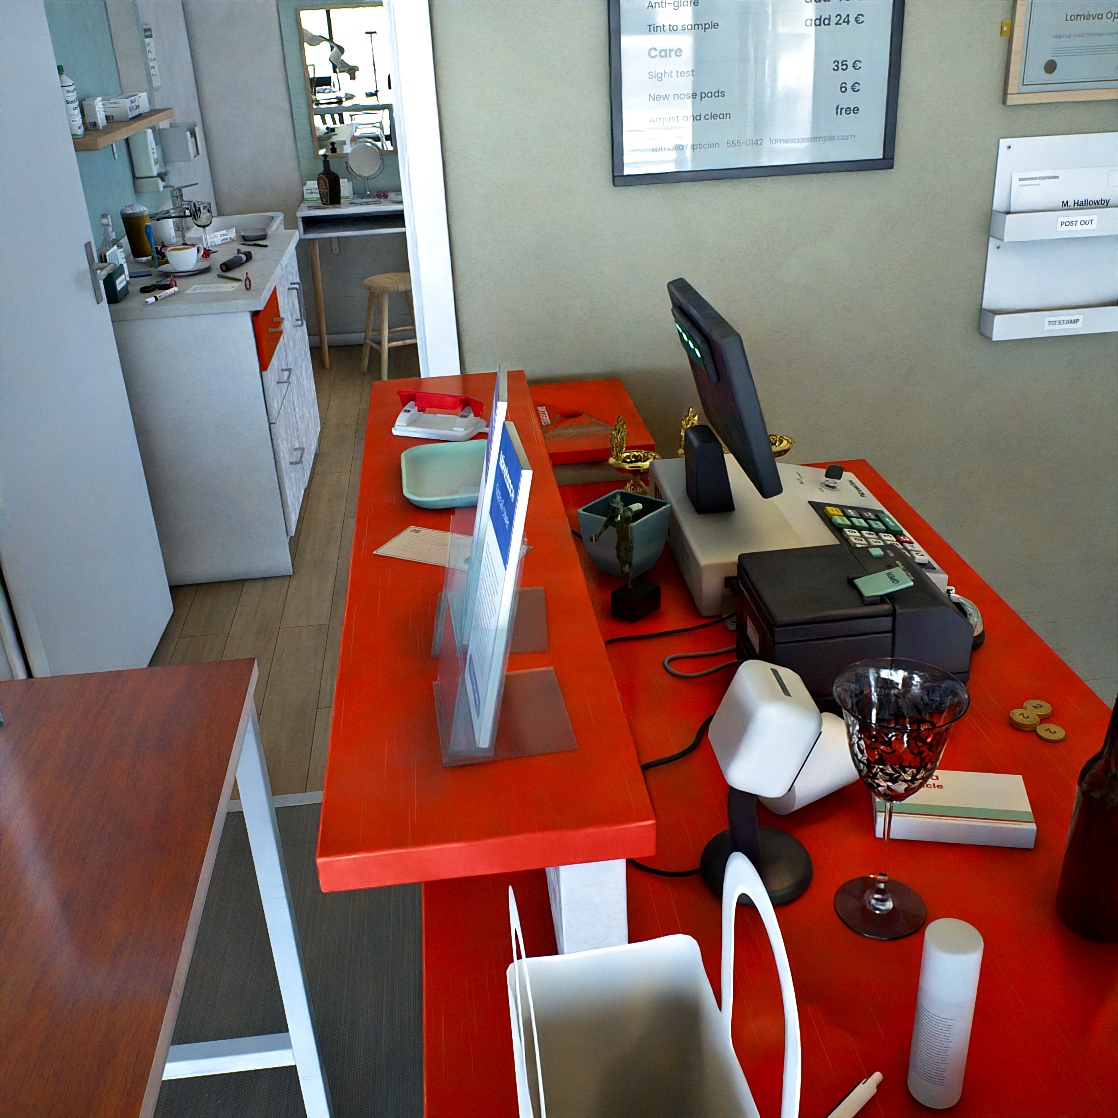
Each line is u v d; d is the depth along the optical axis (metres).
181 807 1.178
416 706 0.886
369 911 2.235
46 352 2.563
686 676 1.243
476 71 1.903
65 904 1.055
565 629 0.983
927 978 0.719
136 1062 0.890
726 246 2.073
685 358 2.153
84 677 1.422
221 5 5.305
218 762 1.246
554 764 0.810
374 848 0.738
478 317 2.077
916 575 1.165
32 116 2.581
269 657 3.138
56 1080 0.878
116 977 0.971
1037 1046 0.798
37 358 2.509
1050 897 0.927
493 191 1.988
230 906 2.266
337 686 0.918
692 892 0.953
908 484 2.317
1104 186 2.093
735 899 0.472
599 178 1.998
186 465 3.405
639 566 1.452
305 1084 1.709
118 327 3.214
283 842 2.434
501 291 2.062
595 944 0.803
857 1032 0.817
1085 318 2.146
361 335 6.013
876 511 1.535
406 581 1.080
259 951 2.153
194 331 3.242
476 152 1.957
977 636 1.274
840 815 1.032
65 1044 0.909
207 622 3.337
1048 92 2.004
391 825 0.758
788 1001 0.412
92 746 1.285
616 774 0.797
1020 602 2.467
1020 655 1.260
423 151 1.934
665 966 0.575
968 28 1.960
